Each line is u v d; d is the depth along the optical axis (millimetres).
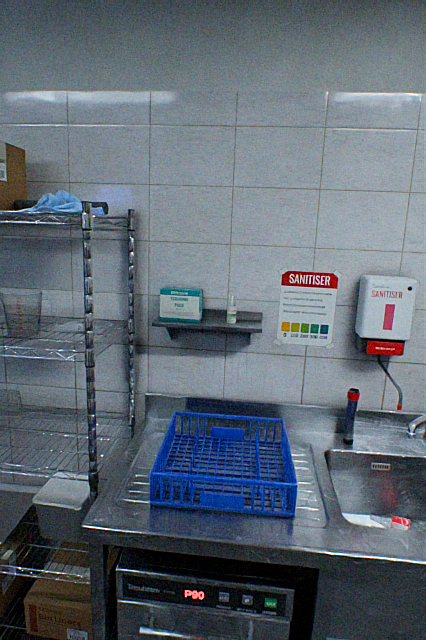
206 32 1360
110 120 1449
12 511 1601
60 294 1600
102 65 1415
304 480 1282
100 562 1081
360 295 1444
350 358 1531
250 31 1346
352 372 1541
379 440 1537
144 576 1104
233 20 1344
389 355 1514
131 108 1434
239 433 1489
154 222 1506
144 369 1626
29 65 1440
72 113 1458
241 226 1476
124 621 1143
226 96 1394
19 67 1445
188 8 1351
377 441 1529
